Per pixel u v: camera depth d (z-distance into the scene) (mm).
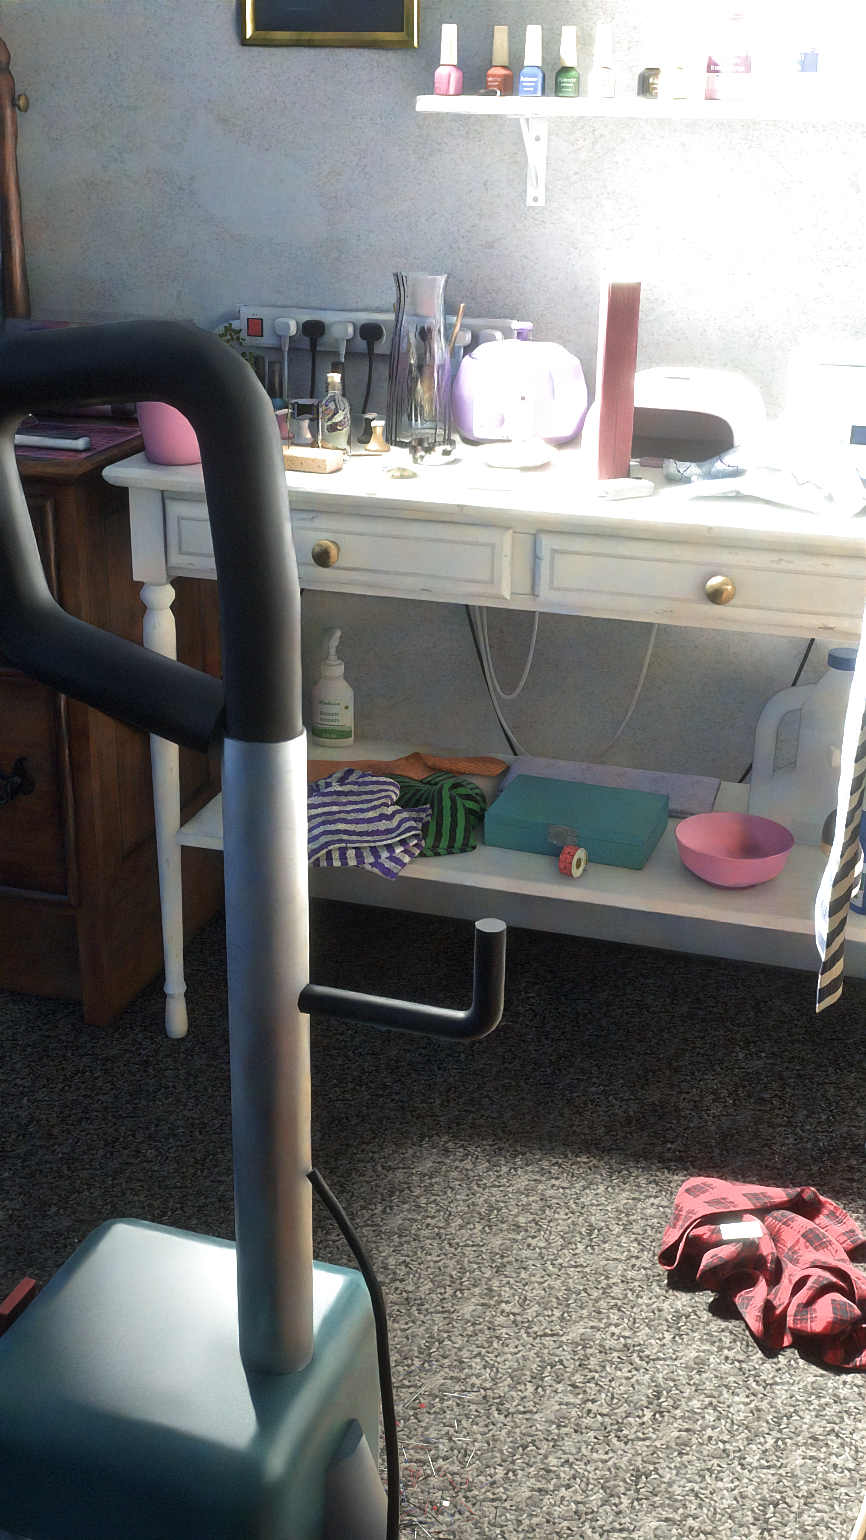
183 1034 2283
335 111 2269
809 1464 1591
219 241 2376
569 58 2097
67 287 2465
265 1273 713
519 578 1914
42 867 2228
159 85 2325
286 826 642
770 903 1999
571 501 1855
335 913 2631
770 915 1971
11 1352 743
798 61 2000
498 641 2463
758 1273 1765
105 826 2223
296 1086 685
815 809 2134
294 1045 678
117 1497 701
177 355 588
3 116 2263
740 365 2232
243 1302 726
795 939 2471
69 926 2324
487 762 2355
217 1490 685
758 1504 1545
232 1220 1918
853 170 2112
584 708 2460
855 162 2108
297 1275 718
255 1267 714
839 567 1797
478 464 2028
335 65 2248
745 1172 2018
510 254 2268
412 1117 2115
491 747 2524
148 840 2358
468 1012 654
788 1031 2321
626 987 2428
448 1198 1962
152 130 2349
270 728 627
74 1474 705
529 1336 1748
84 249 2438
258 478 596
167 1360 739
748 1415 1648
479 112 2081
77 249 2441
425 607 2477
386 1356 712
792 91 2013
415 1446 1604
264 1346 727
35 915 2334
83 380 601
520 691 2480
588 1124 2106
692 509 1828
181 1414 710
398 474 1952
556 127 2195
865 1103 2159
